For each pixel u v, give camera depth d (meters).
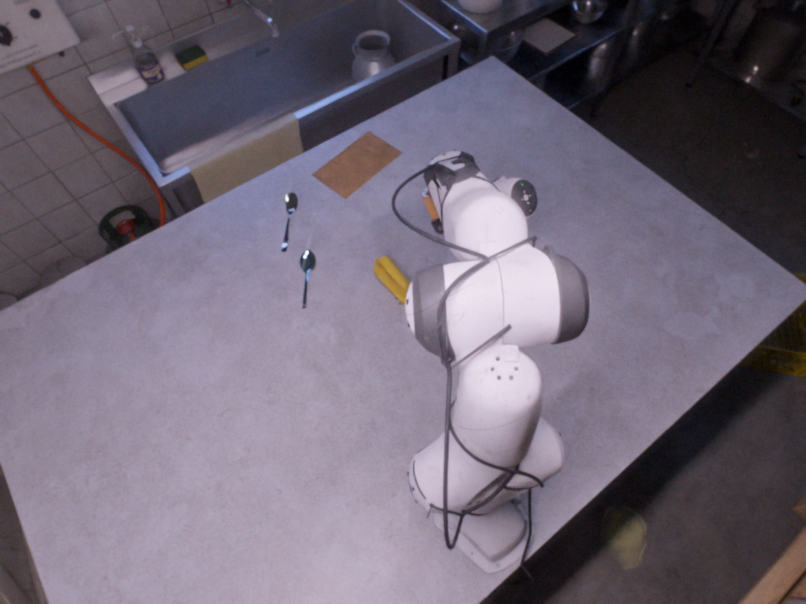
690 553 1.781
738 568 1.754
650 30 2.926
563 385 1.232
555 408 1.204
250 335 1.312
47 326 1.334
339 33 2.063
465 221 0.620
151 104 1.800
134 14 1.649
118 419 1.206
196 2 1.739
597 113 2.915
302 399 1.224
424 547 1.059
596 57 2.843
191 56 1.789
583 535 1.816
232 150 1.593
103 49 1.666
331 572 1.038
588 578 1.748
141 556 1.058
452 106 1.738
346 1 2.001
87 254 2.179
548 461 0.778
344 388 1.236
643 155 2.744
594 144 1.638
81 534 1.080
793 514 1.838
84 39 1.612
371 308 1.347
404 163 1.608
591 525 1.832
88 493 1.122
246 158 1.690
